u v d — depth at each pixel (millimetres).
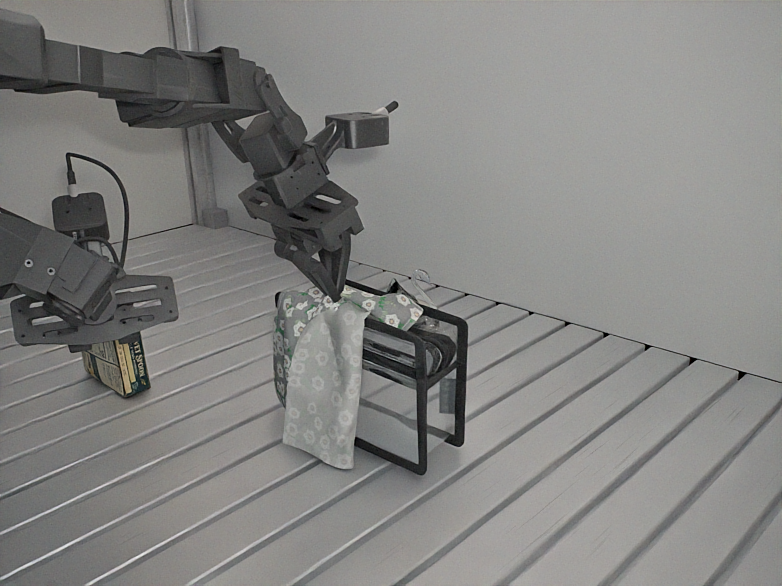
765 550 610
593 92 935
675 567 595
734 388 863
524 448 761
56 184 1389
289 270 1304
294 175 648
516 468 728
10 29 330
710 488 689
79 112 1389
